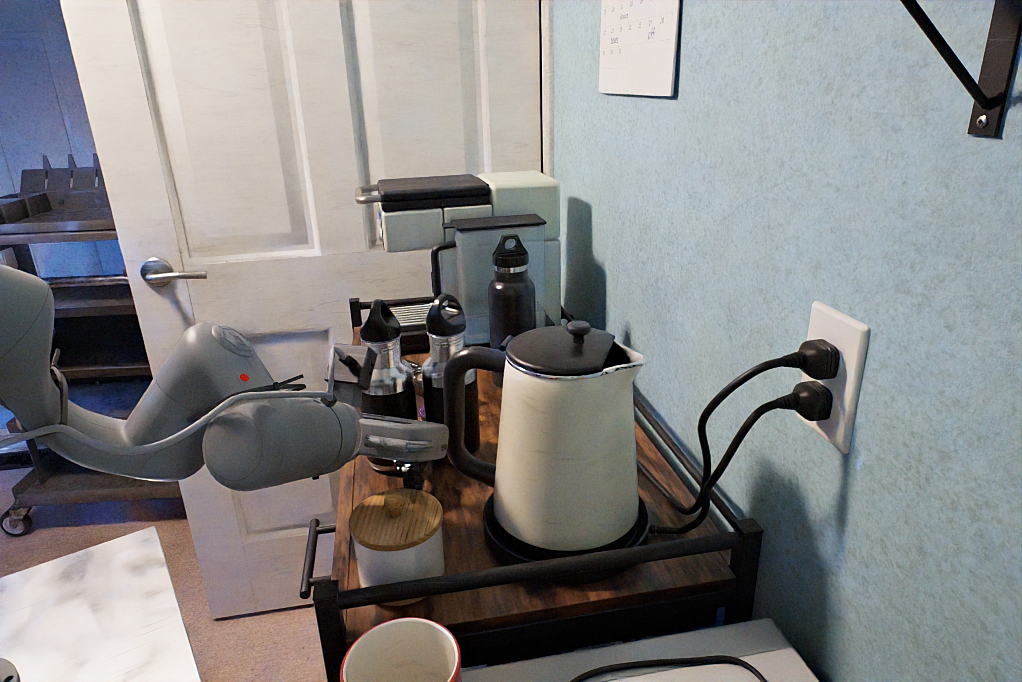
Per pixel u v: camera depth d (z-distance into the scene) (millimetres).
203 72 1315
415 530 621
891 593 522
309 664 1632
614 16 979
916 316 470
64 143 2373
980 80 399
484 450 896
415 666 506
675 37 787
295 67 1340
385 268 1516
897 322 489
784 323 632
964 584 451
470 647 626
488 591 650
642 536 685
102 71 1281
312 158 1405
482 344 1154
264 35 1313
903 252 477
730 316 734
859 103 506
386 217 1120
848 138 522
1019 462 401
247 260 1456
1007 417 407
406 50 1368
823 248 565
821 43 543
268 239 1454
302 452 558
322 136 1394
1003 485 414
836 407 559
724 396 572
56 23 2243
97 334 2295
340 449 619
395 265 1518
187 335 556
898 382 494
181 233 1417
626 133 992
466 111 1434
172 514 2223
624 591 644
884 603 531
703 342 806
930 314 458
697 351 824
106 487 2164
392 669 503
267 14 1304
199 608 1819
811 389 564
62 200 2134
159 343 1483
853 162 519
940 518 466
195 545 1677
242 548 1704
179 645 775
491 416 985
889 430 508
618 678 576
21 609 837
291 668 1623
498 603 635
